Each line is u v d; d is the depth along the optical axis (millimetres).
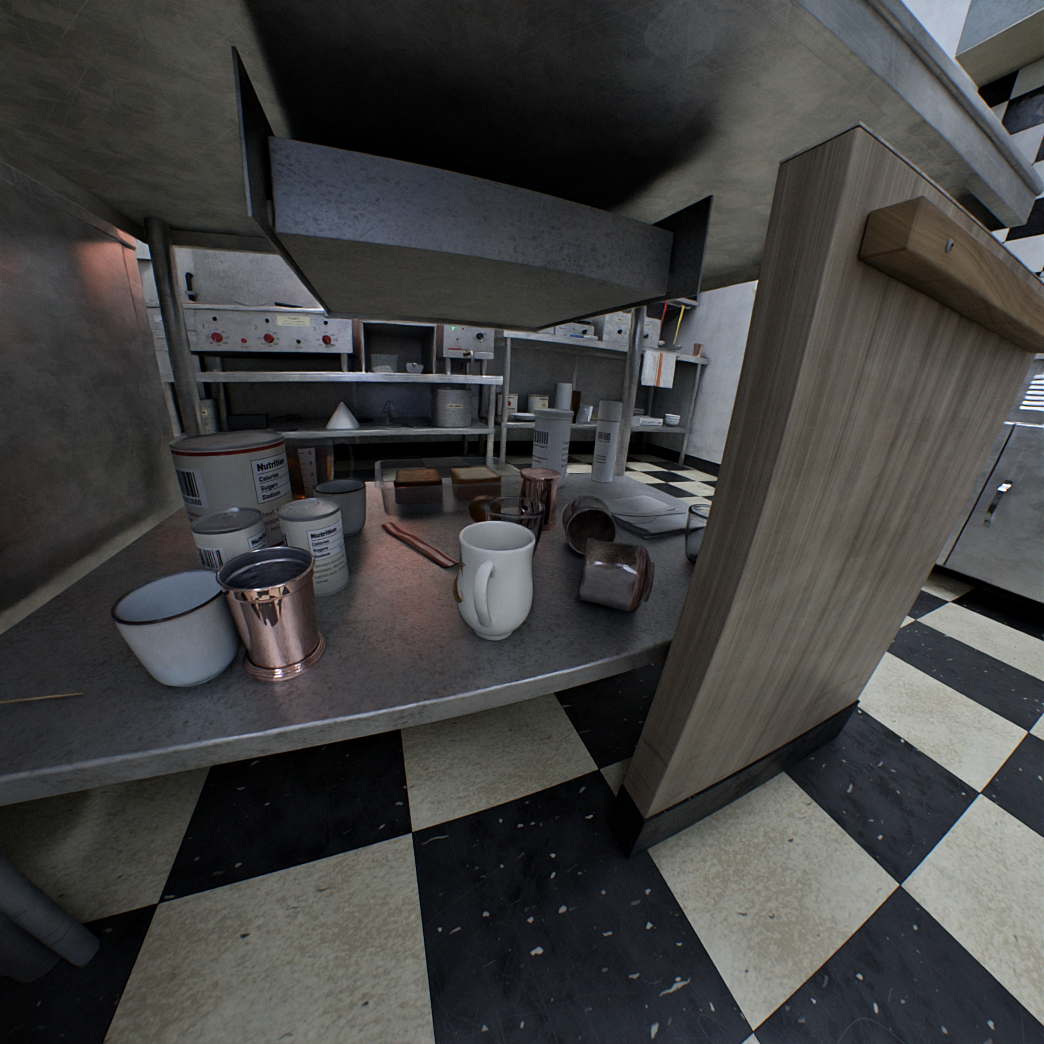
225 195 496
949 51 1220
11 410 376
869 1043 272
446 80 292
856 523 315
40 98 291
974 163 282
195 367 2057
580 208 407
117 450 558
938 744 575
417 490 762
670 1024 289
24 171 366
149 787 455
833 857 420
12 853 361
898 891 380
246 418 1815
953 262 192
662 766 364
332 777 506
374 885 386
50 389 430
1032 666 770
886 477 308
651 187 449
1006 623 950
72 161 390
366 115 338
